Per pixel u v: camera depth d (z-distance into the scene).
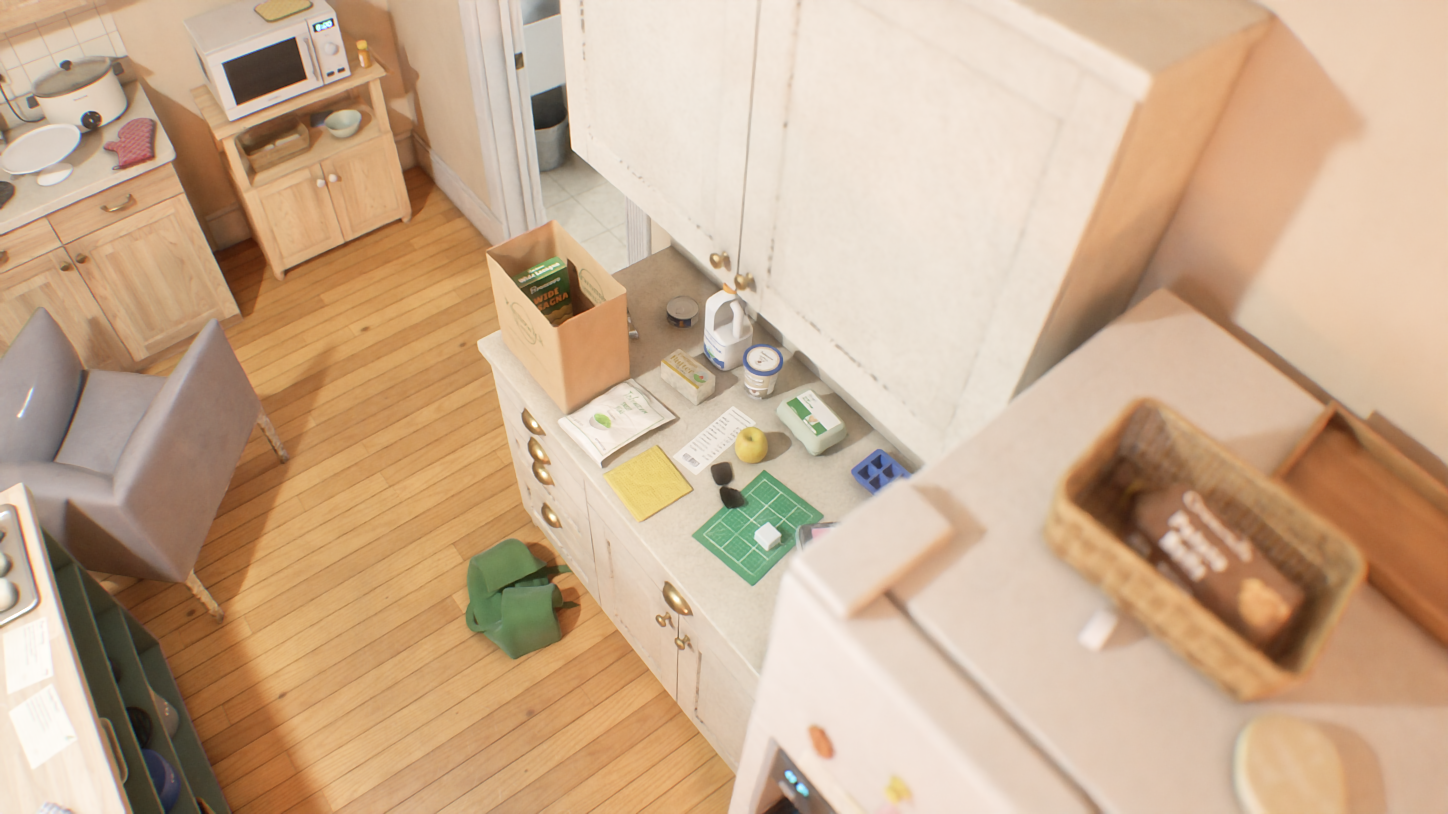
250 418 2.770
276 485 3.007
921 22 1.052
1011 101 1.011
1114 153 0.922
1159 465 0.986
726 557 1.875
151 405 2.333
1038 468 1.011
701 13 1.399
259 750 2.406
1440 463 1.040
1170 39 0.887
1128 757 0.789
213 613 2.606
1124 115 0.889
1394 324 1.020
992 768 0.786
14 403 2.344
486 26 2.938
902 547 0.913
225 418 2.605
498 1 2.897
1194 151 1.109
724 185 1.589
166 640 2.603
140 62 3.059
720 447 2.062
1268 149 1.063
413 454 3.121
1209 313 1.257
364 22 3.577
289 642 2.634
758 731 1.250
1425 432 1.042
